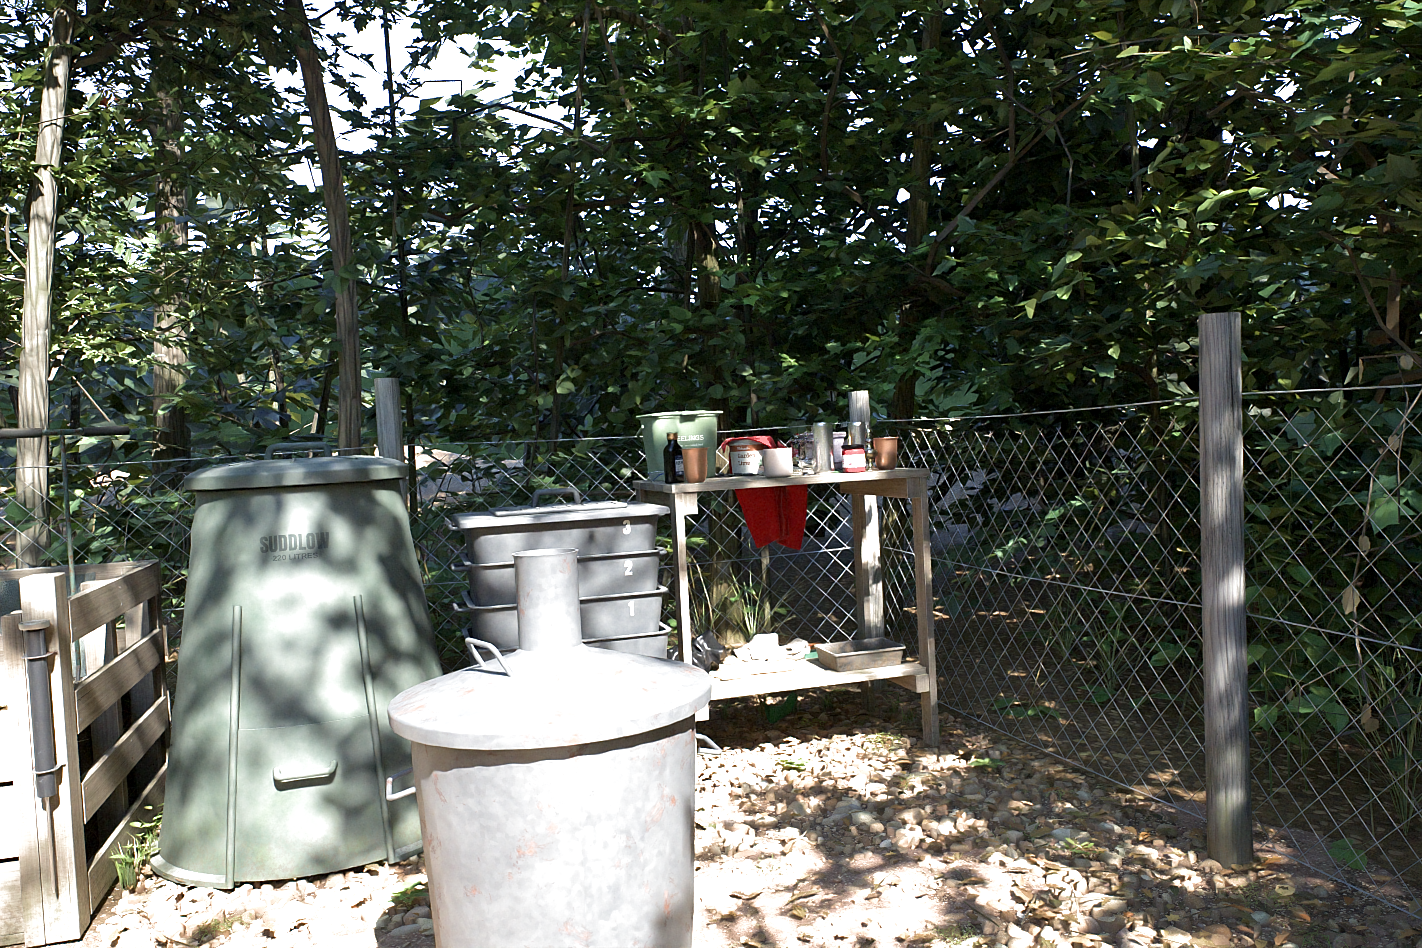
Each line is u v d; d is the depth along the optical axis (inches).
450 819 55.13
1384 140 92.79
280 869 91.68
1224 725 85.12
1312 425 86.63
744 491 135.17
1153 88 106.09
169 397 134.73
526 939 53.98
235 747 92.73
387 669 98.83
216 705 94.61
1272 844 85.20
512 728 52.32
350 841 93.63
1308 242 102.97
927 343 154.71
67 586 116.54
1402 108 88.30
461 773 54.14
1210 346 84.14
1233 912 76.61
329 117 146.20
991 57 153.61
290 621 94.97
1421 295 115.31
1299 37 97.91
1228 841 85.43
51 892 82.37
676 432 124.27
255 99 141.85
